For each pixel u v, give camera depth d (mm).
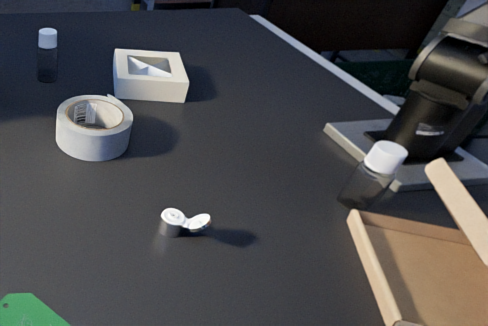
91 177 562
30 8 3764
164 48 903
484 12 515
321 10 2014
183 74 721
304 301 425
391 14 2083
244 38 960
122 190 544
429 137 568
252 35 975
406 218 524
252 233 494
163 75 735
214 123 677
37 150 605
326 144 642
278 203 536
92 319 401
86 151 579
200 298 423
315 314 415
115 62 763
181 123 674
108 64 833
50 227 490
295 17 2018
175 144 628
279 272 452
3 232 481
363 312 419
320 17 2037
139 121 675
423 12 2102
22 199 525
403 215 528
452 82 528
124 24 1005
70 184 550
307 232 499
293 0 1961
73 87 755
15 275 436
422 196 557
